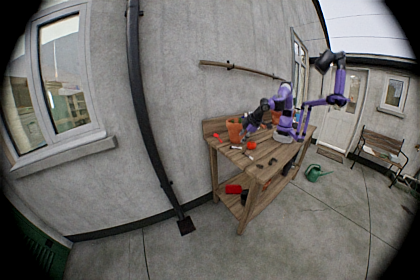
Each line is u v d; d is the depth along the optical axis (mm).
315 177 1068
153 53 435
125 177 567
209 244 672
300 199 935
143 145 583
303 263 360
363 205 466
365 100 827
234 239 700
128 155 546
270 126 417
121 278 275
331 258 277
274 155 494
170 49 471
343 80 149
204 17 466
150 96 518
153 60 451
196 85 637
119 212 591
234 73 747
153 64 460
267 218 837
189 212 985
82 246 336
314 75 1653
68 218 309
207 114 753
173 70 530
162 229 778
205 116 750
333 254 294
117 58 345
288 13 807
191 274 436
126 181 577
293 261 407
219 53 626
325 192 891
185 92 617
